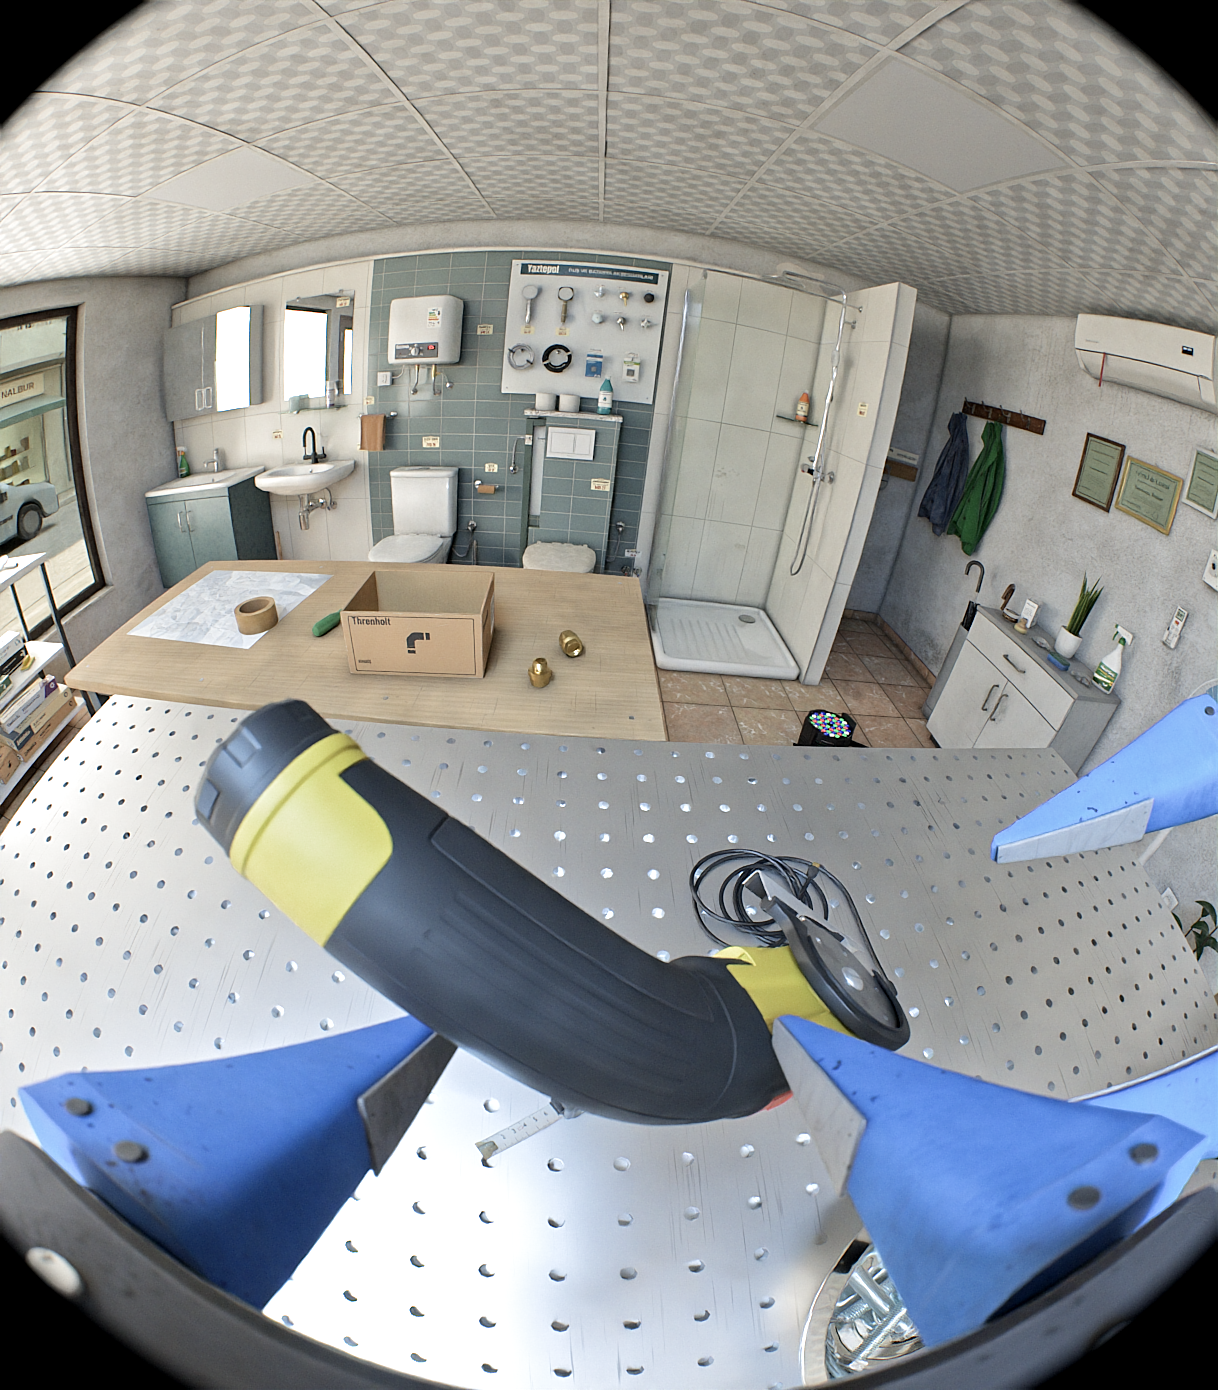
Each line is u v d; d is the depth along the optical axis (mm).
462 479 2831
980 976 414
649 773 667
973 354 2187
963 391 2358
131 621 971
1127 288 769
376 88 623
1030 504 1952
